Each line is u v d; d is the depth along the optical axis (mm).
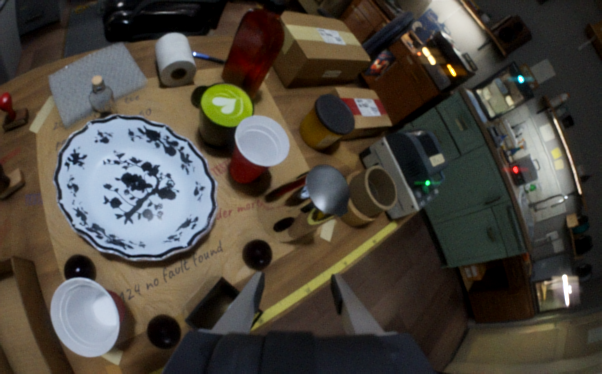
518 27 1125
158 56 350
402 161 492
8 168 196
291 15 485
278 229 373
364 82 2361
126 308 257
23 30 665
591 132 1026
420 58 1693
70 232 244
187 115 395
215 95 336
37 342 130
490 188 1478
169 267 308
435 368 1604
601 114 900
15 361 109
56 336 180
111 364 215
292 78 505
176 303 296
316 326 1263
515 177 1426
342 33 569
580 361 660
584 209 1202
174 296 298
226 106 340
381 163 533
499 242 1501
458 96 1463
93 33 1073
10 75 619
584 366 586
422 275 1849
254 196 413
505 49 1290
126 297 262
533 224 1492
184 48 359
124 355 231
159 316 268
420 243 1960
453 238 1824
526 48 1265
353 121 483
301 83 544
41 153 240
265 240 397
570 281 1142
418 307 1712
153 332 247
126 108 339
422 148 470
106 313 238
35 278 186
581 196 1187
